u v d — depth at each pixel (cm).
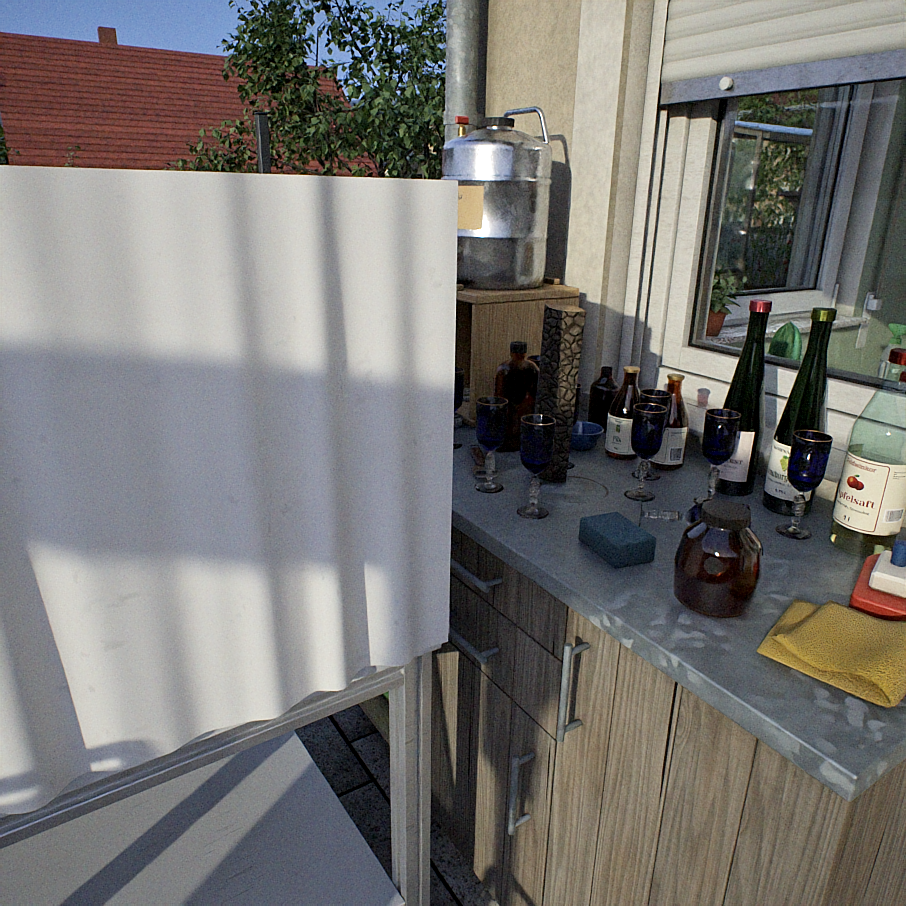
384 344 79.7
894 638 75.8
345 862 123.0
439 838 155.6
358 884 119.1
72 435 64.1
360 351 79.2
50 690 71.0
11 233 57.2
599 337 161.5
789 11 120.8
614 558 95.6
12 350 60.0
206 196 64.3
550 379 118.6
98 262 61.6
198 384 69.2
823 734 66.8
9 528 64.2
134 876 119.6
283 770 142.3
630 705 89.8
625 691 90.1
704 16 134.0
